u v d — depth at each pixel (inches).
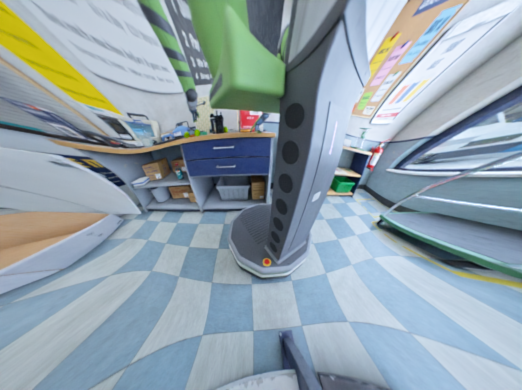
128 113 35.89
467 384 16.98
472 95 40.07
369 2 5.88
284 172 12.77
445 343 18.74
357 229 40.61
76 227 35.97
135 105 36.97
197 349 15.48
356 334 17.09
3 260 30.91
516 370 18.93
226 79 6.50
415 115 45.51
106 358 16.60
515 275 24.74
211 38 7.49
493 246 28.73
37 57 34.17
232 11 4.79
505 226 36.27
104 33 30.24
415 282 24.17
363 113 42.43
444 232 31.22
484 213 37.29
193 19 7.62
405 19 31.87
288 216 14.77
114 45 30.80
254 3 27.29
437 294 23.22
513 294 26.02
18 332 20.63
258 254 24.17
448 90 42.56
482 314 22.43
